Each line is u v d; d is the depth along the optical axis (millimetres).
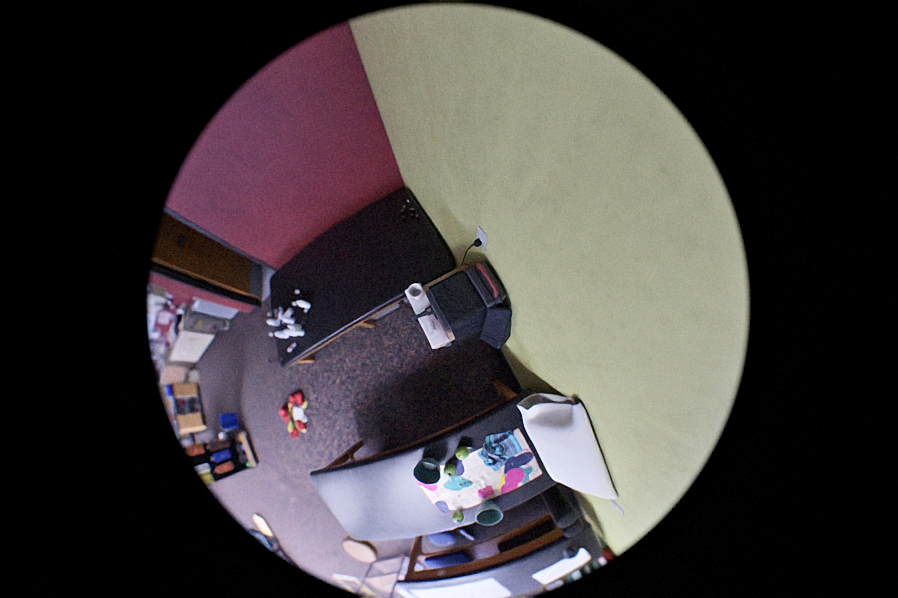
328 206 1593
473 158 459
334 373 1745
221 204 739
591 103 112
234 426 1480
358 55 478
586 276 323
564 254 359
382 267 1460
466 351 1712
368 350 1785
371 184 1662
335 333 1358
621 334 279
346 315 1380
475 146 410
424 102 443
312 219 1600
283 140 755
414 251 1472
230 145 471
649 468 212
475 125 346
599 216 224
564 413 623
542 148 242
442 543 1063
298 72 384
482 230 713
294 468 1421
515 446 812
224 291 1414
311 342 1347
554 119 178
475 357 1691
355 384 1702
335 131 959
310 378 1746
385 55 346
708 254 79
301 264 1576
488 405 1564
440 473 747
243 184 786
